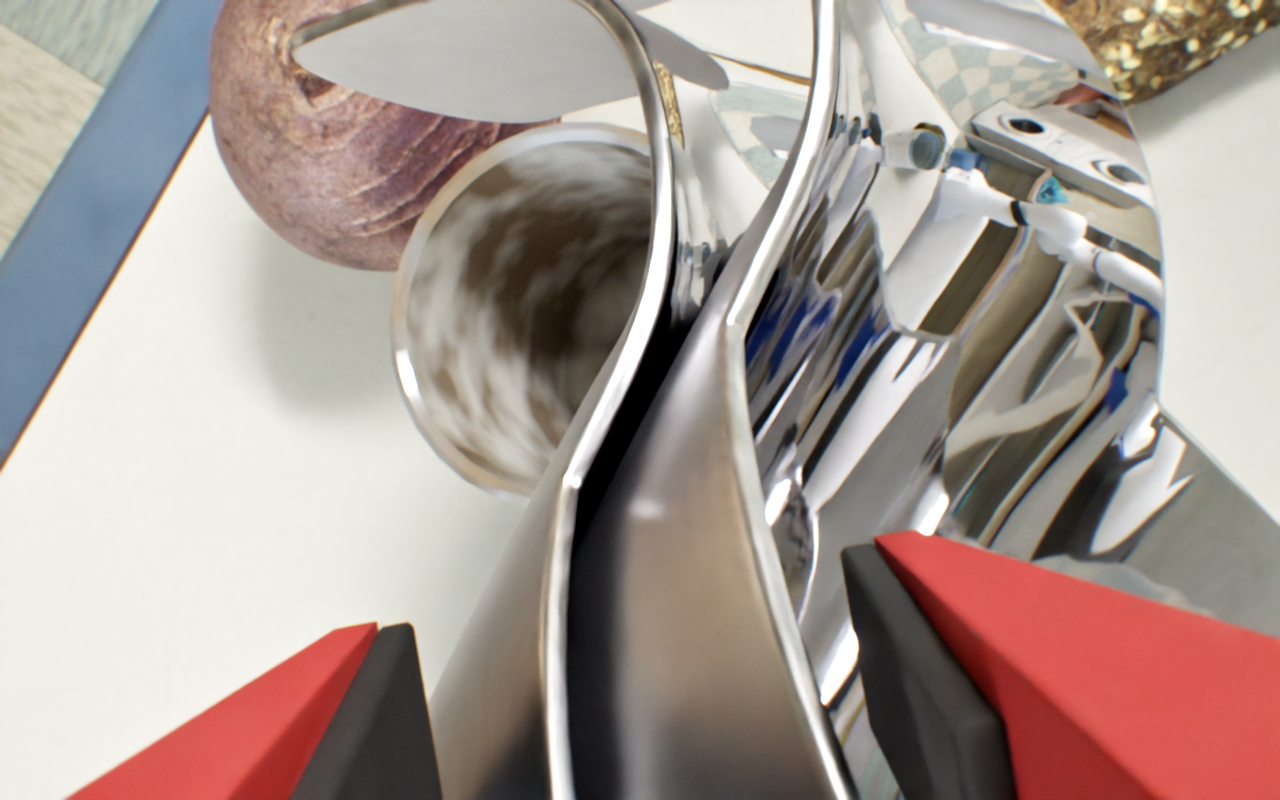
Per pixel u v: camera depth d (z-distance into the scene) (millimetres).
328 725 81
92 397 517
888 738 89
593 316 460
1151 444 146
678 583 89
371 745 80
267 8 414
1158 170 423
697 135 119
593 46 145
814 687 79
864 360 137
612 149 376
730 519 86
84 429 517
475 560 469
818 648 148
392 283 490
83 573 509
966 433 144
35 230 867
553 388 450
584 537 111
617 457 129
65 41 1473
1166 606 68
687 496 92
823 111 102
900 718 82
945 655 74
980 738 66
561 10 132
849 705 150
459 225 388
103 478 512
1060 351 143
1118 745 51
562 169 392
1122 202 140
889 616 82
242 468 497
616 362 105
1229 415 410
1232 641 61
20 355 859
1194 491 146
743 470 88
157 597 500
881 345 137
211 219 513
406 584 474
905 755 83
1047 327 142
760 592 82
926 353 139
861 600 90
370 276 492
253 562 491
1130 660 60
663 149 111
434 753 98
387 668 89
